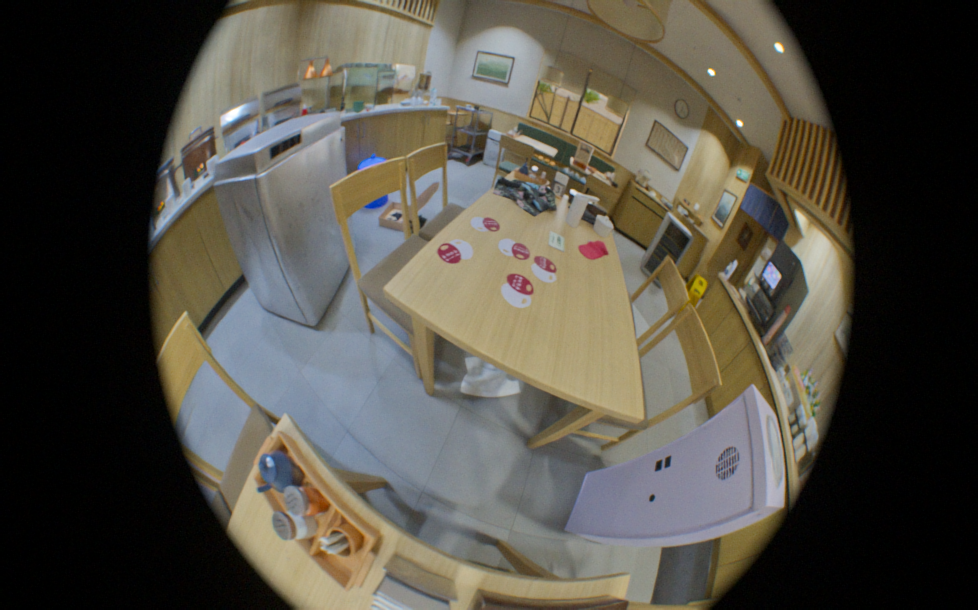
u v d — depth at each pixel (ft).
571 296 2.042
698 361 1.828
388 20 4.640
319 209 2.616
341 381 2.596
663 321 2.801
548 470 2.611
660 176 9.471
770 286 2.300
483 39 8.909
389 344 3.433
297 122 1.972
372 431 2.309
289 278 2.115
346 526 0.352
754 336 2.596
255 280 1.943
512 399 3.427
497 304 1.713
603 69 7.873
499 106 11.051
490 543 1.618
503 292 1.823
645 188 9.827
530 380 1.360
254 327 2.090
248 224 1.367
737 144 5.525
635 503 1.244
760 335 2.726
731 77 2.426
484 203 2.922
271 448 0.346
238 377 1.265
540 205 3.246
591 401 1.289
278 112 2.300
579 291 2.136
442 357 3.629
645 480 1.382
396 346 3.460
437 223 3.922
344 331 3.215
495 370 3.551
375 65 4.832
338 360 2.805
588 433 2.634
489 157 12.173
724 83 3.124
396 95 6.651
